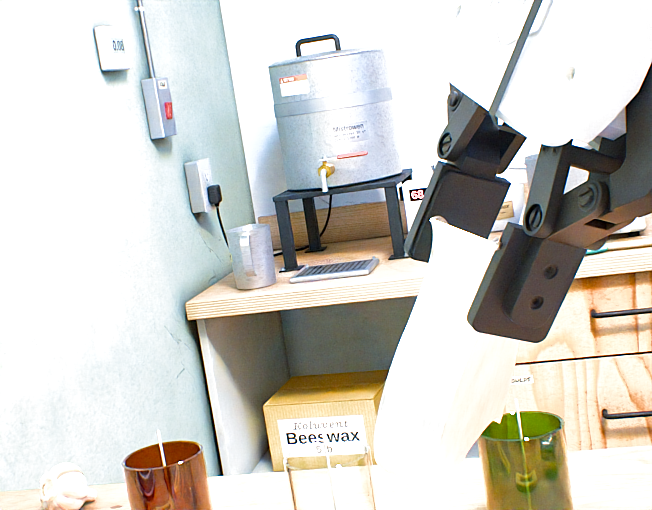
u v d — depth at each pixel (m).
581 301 2.090
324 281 2.231
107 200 1.957
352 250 2.593
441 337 0.390
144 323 2.056
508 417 0.941
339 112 2.352
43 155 1.740
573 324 2.101
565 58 0.335
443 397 0.388
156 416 2.062
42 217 1.713
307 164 2.393
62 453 1.690
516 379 2.145
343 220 2.754
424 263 2.261
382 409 0.401
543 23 0.349
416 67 2.674
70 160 1.831
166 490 0.943
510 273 0.370
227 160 2.661
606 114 0.332
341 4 2.684
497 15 0.374
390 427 0.403
